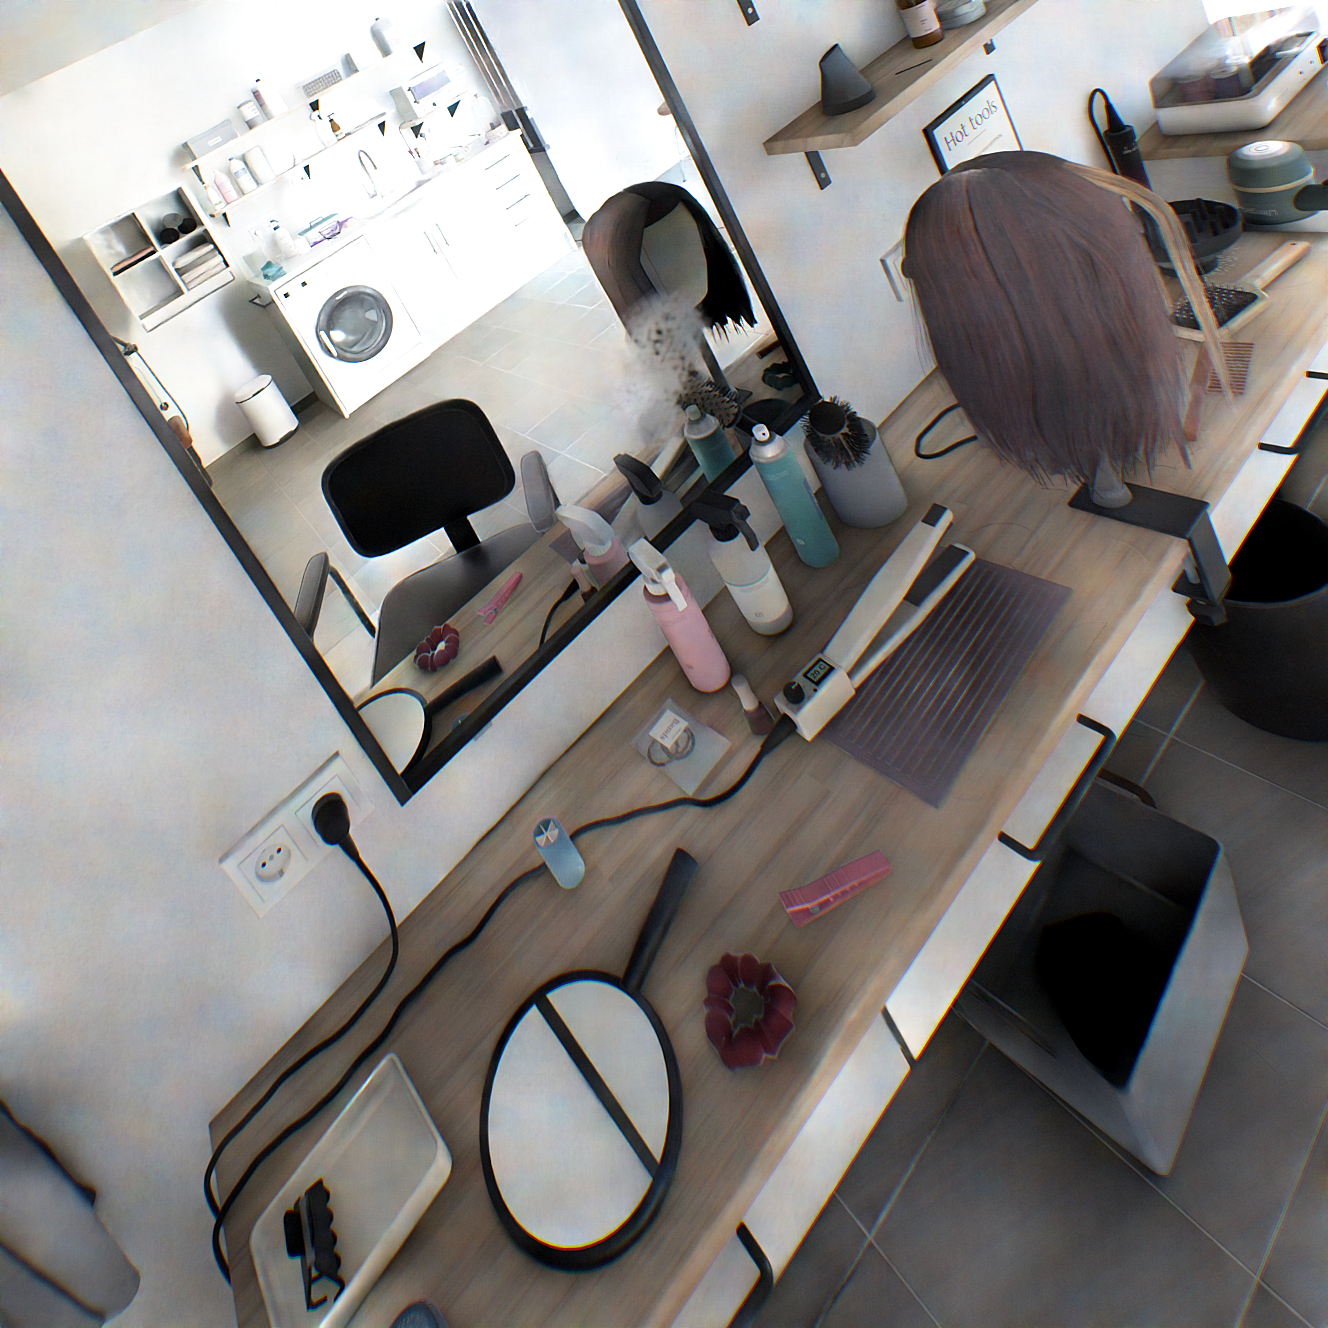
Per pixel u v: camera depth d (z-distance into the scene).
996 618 0.913
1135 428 0.849
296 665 0.900
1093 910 1.269
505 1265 0.643
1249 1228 0.961
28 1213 0.708
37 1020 0.786
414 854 0.951
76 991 0.801
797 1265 1.100
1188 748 1.398
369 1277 0.665
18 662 0.788
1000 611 0.918
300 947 0.893
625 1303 0.595
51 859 0.795
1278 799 1.285
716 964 0.734
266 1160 0.789
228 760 0.867
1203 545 0.906
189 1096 0.841
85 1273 0.727
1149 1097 0.991
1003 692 0.841
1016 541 0.992
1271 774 1.316
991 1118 1.134
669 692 1.038
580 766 1.005
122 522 0.830
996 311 0.846
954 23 1.246
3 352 0.790
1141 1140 0.999
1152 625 0.938
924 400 1.291
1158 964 1.160
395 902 0.939
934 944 0.770
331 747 0.913
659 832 0.886
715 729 0.962
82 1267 0.726
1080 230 0.785
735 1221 0.617
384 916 0.933
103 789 0.816
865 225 1.296
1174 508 0.925
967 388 0.909
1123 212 0.823
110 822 0.818
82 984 0.803
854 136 1.069
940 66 1.146
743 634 1.062
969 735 0.820
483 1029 0.799
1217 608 0.939
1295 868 1.208
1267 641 1.277
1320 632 1.250
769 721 0.922
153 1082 0.827
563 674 1.041
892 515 1.104
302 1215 0.704
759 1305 0.624
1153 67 1.661
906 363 1.327
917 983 0.759
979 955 0.797
